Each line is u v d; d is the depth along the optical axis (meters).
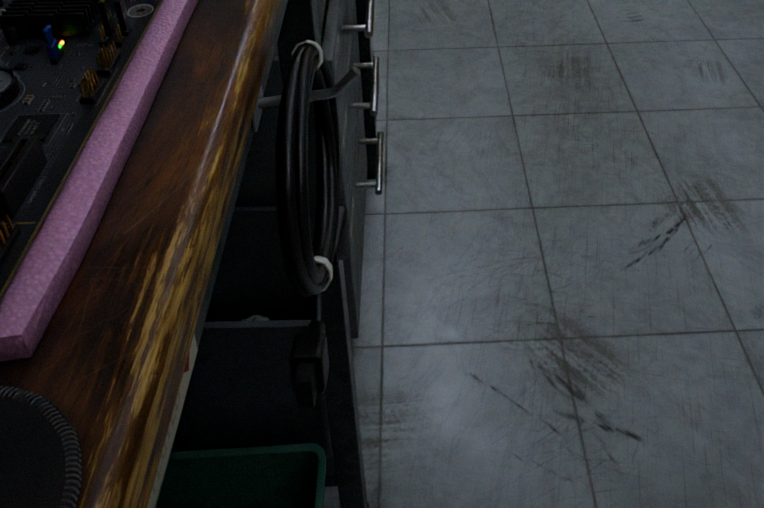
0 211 0.221
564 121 1.757
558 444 1.103
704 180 1.580
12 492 0.167
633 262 1.394
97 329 0.207
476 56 2.001
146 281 0.221
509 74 1.926
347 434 0.891
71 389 0.191
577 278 1.364
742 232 1.453
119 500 0.172
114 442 0.180
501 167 1.623
